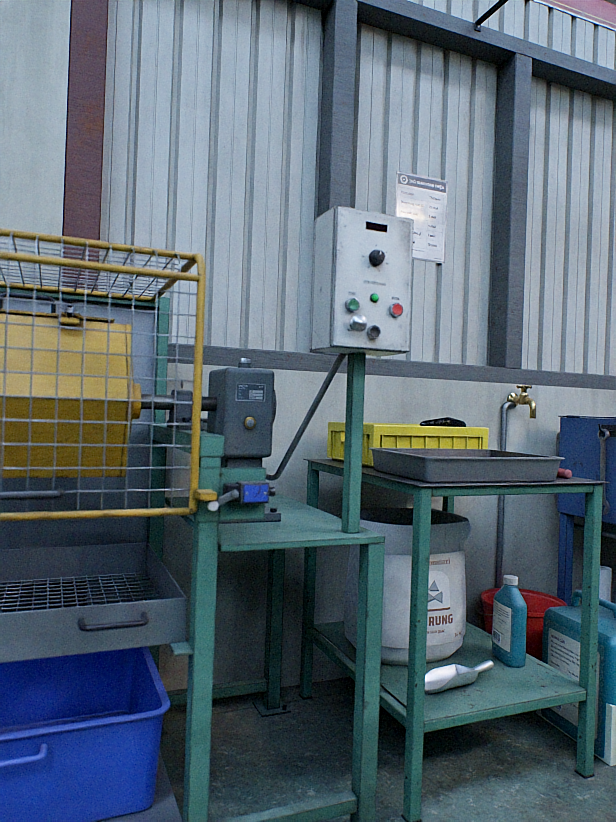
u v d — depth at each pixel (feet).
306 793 4.705
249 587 6.338
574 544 8.055
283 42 6.776
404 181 7.382
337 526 4.530
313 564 6.256
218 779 4.843
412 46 7.409
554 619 5.899
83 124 5.674
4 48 5.415
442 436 5.845
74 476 4.095
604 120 8.637
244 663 6.325
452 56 7.634
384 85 7.334
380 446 5.559
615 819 4.527
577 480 5.098
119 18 6.106
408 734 4.429
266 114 6.707
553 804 4.677
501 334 7.681
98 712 5.102
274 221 6.753
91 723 3.735
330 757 5.205
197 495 3.629
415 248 7.451
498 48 7.543
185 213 6.377
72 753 3.728
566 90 8.359
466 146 7.729
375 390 6.886
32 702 4.916
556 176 8.310
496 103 7.976
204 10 6.434
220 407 4.620
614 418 7.098
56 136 5.586
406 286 4.165
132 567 5.329
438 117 7.563
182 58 6.350
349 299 3.966
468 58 7.727
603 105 8.625
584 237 8.508
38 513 3.378
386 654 5.320
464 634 6.212
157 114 6.258
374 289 4.070
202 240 6.448
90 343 4.045
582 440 7.094
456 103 7.664
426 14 7.096
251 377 4.595
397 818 4.452
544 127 8.291
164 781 4.257
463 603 5.621
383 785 4.840
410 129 7.411
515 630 5.433
